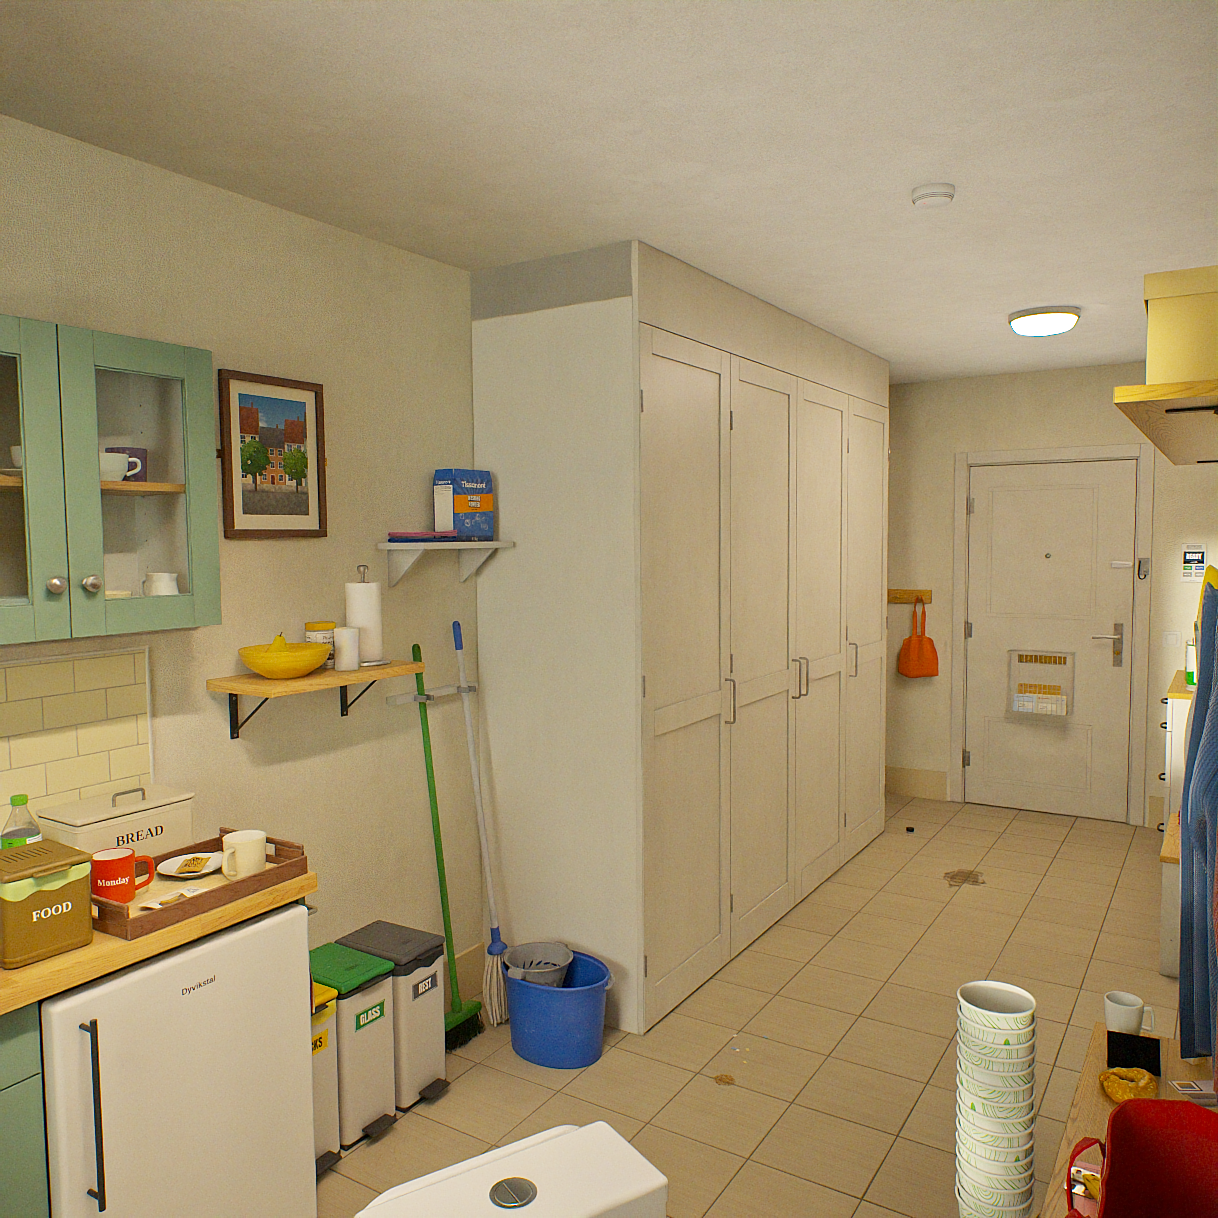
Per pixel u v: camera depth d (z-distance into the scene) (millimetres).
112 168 2345
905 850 5139
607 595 3215
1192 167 2513
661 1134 2719
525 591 3393
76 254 2279
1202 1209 971
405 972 2804
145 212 2418
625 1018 3286
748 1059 3104
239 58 1897
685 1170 2564
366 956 2805
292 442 2801
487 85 2020
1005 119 2210
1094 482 5539
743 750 3861
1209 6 1742
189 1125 1909
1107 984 3596
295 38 1823
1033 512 5719
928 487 6027
